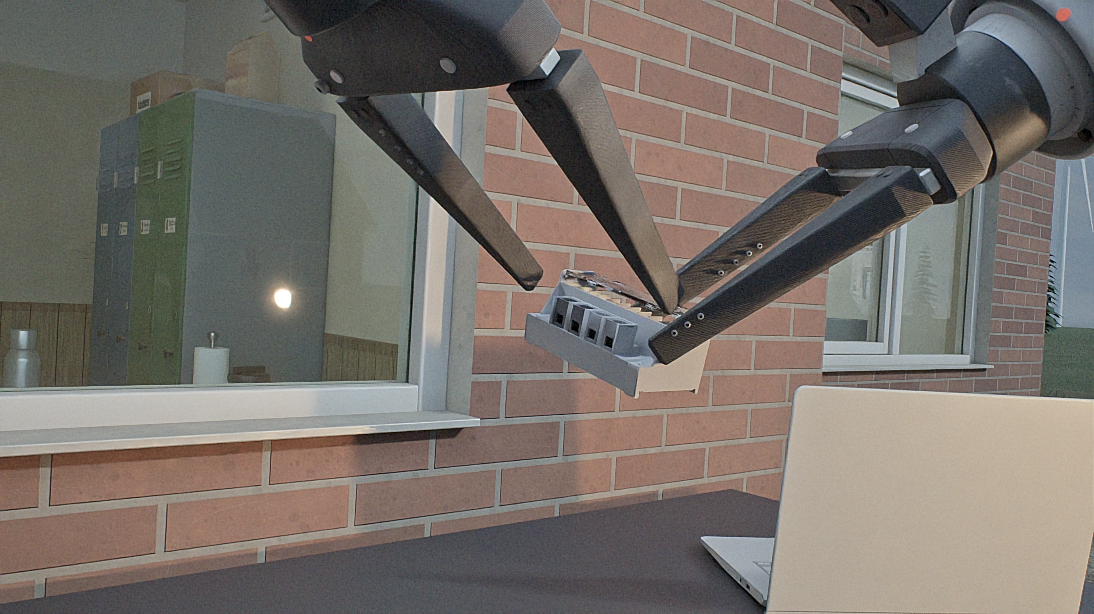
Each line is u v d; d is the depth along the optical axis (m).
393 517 1.203
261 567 0.980
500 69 0.271
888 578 0.927
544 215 1.346
